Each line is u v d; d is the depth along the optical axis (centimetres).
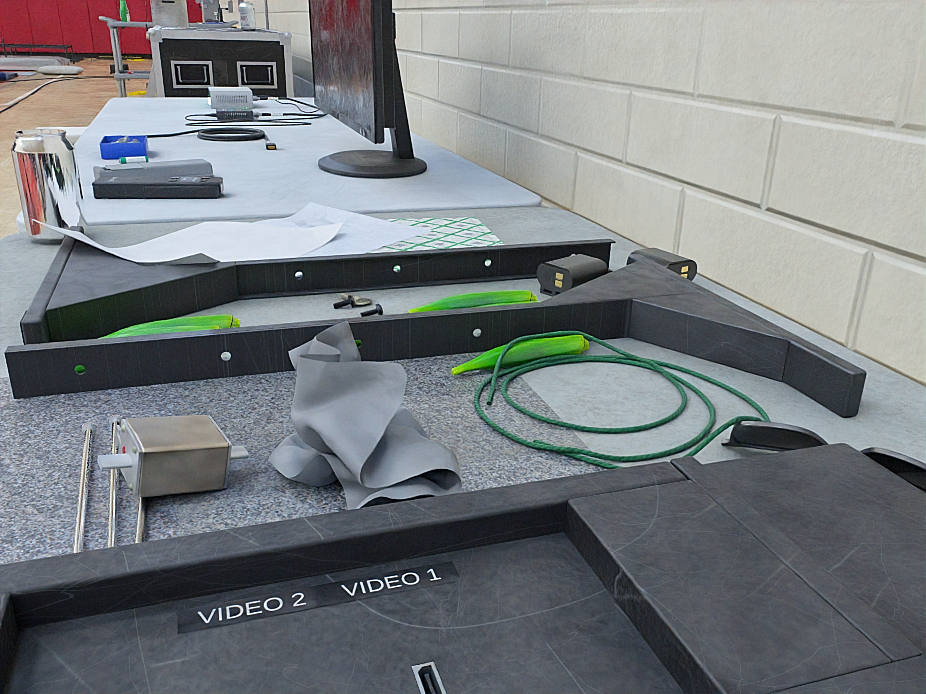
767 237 85.9
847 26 73.1
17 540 42.2
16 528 43.1
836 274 77.1
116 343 58.3
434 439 53.3
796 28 79.1
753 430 50.4
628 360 66.0
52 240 95.5
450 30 179.7
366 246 96.7
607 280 75.5
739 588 27.7
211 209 115.6
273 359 62.4
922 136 66.7
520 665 26.4
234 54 345.1
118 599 28.2
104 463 43.9
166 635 27.3
